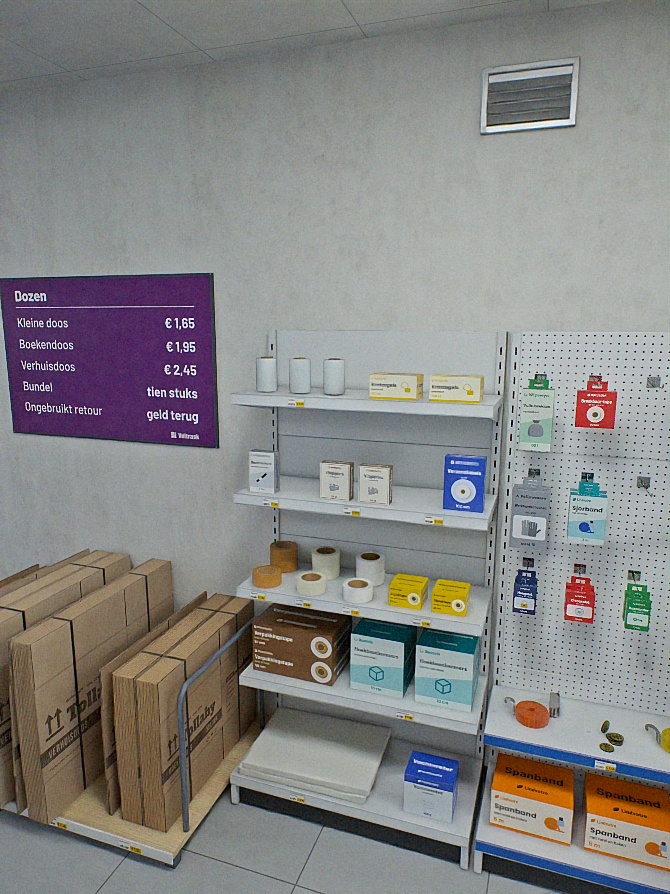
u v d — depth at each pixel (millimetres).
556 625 2280
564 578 2240
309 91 2280
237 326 2546
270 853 2194
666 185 1965
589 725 2151
